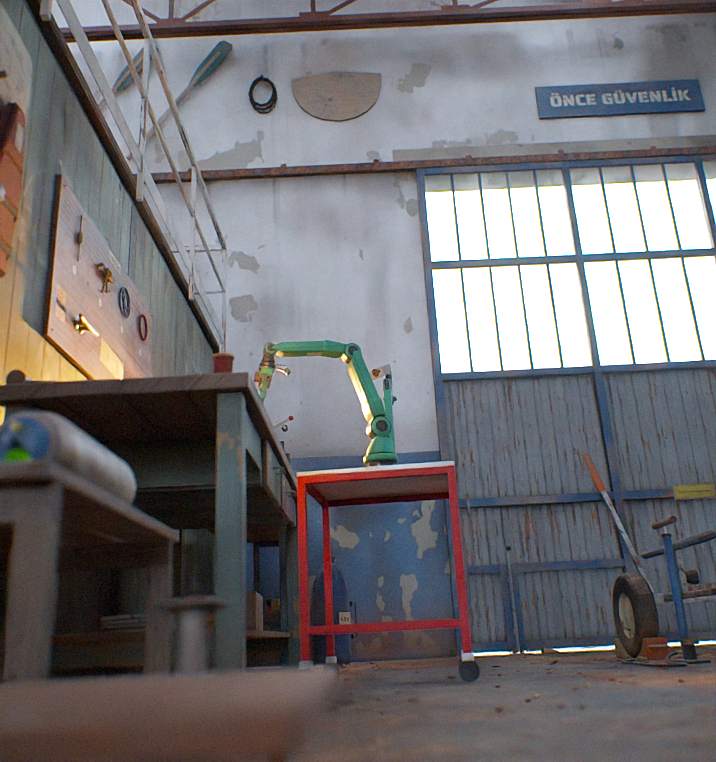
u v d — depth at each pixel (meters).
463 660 2.566
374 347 6.291
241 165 6.876
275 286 6.481
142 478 2.541
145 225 4.121
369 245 6.599
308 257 6.567
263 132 6.989
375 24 7.020
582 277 6.363
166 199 6.770
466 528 5.736
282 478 3.063
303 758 1.083
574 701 1.715
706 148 6.760
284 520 3.290
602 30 7.327
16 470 1.118
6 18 2.382
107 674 3.027
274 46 7.307
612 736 1.142
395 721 1.497
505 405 6.058
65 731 0.332
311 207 6.728
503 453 5.921
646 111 6.993
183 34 7.021
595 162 6.726
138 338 3.634
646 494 5.769
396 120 7.016
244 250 6.596
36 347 2.506
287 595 3.728
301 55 7.268
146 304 3.808
